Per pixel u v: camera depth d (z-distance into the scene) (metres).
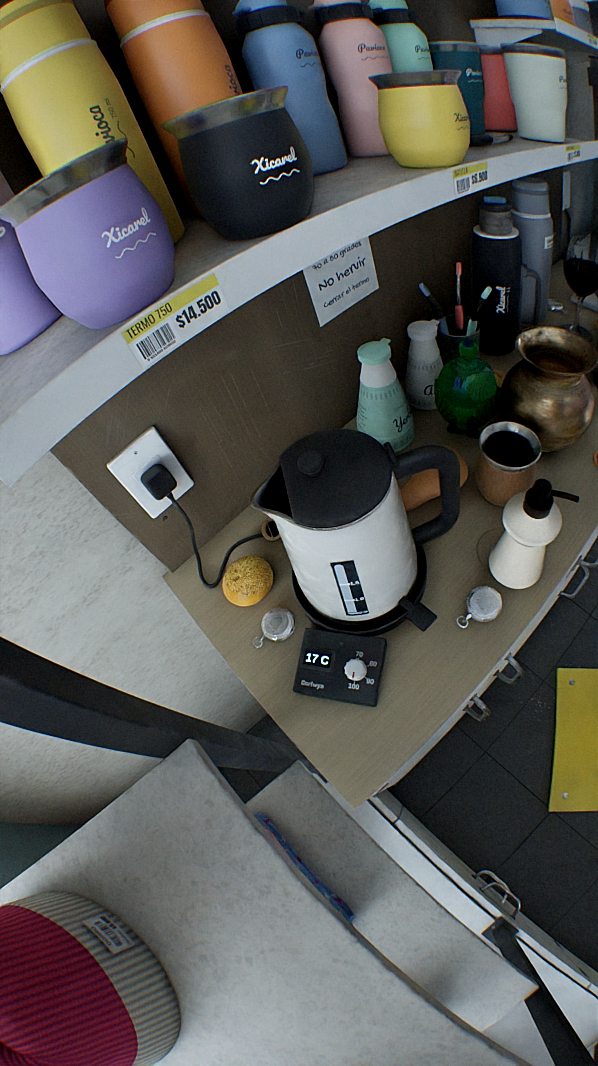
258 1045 0.149
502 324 0.665
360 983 0.171
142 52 0.160
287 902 0.214
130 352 0.202
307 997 0.171
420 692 0.471
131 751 0.254
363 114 0.297
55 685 0.186
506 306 0.632
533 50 0.213
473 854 0.980
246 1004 0.172
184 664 0.845
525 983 0.295
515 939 0.483
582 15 0.213
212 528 0.659
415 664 0.490
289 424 0.639
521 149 0.307
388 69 0.251
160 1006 0.163
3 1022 0.083
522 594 0.496
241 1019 0.165
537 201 0.532
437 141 0.247
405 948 0.375
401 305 0.635
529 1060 0.313
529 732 1.126
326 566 0.417
